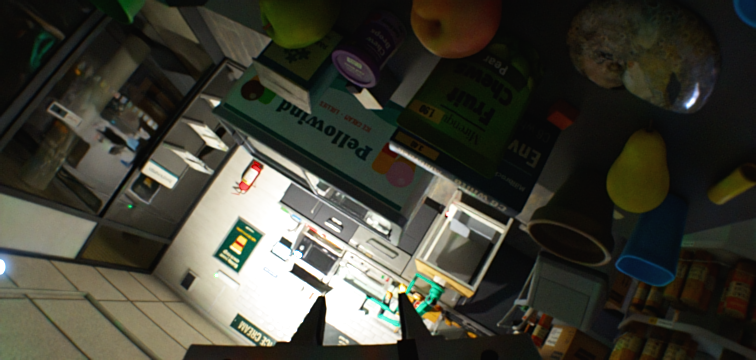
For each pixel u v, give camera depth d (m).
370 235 3.911
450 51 0.296
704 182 0.340
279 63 0.467
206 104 3.765
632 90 0.275
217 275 4.410
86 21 2.137
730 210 0.346
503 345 0.127
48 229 2.671
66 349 1.938
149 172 3.481
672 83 0.248
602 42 0.264
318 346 0.130
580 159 0.446
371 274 3.926
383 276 3.914
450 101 0.326
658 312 1.697
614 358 1.527
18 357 1.608
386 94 0.526
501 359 0.121
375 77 0.405
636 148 0.323
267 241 4.590
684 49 0.224
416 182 1.915
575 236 0.490
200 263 4.506
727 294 1.215
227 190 4.761
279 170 2.621
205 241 4.581
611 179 0.362
